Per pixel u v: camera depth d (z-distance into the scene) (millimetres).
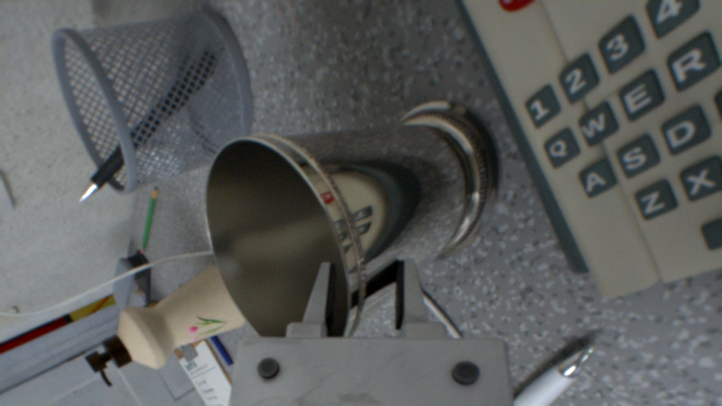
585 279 153
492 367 88
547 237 156
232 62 224
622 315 150
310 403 95
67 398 1626
